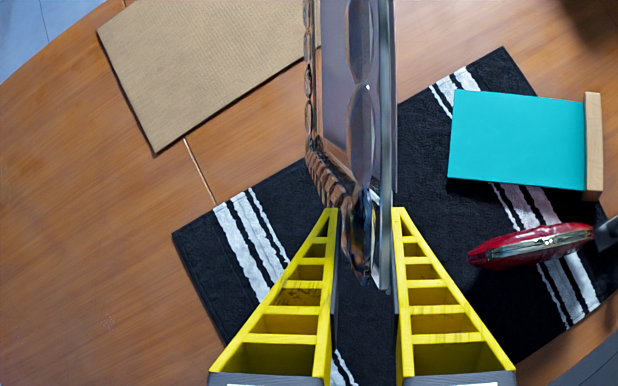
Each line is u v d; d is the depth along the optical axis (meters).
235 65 0.599
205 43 0.611
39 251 0.607
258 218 0.561
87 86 0.637
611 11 0.536
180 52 0.615
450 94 0.550
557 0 0.552
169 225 0.582
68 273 0.594
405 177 0.543
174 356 0.553
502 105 0.527
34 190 0.624
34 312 0.594
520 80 0.539
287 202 0.559
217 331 0.551
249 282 0.550
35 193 0.623
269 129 0.582
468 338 0.110
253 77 0.592
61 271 0.596
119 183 0.602
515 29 0.555
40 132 0.639
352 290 0.530
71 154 0.623
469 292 0.509
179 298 0.564
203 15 0.620
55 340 0.582
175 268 0.571
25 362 0.585
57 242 0.604
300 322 0.123
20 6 1.847
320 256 0.150
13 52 1.798
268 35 0.599
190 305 0.561
